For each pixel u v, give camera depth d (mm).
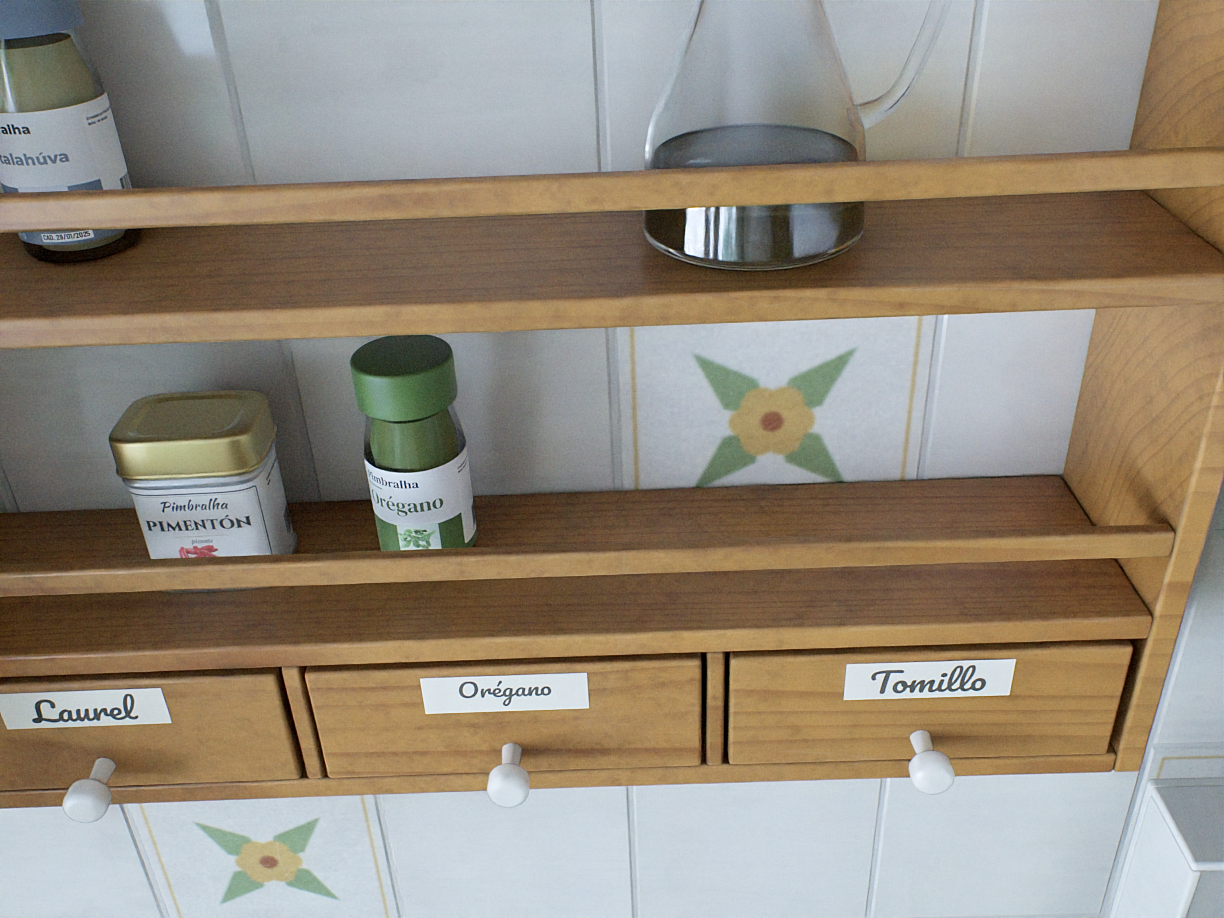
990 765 508
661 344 521
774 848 700
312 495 563
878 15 448
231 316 392
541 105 465
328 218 374
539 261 420
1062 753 502
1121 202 450
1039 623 466
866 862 707
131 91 461
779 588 489
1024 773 511
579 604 485
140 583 451
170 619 487
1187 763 664
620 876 712
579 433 545
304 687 483
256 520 487
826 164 370
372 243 443
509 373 528
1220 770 667
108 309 396
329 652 471
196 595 501
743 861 706
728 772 509
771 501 547
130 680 476
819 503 544
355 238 448
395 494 479
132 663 473
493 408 538
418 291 400
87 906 722
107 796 483
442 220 463
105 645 474
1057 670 476
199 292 406
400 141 472
